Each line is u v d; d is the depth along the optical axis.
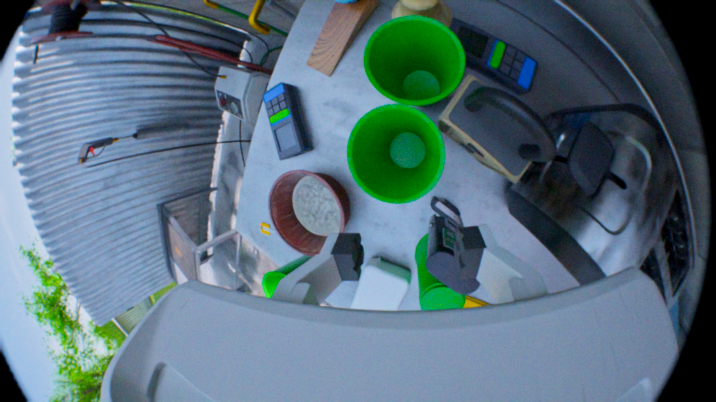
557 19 0.087
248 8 0.622
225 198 1.825
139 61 0.630
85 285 0.724
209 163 1.634
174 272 1.597
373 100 0.257
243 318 0.055
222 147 1.656
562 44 0.115
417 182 0.196
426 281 0.203
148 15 0.477
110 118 0.646
